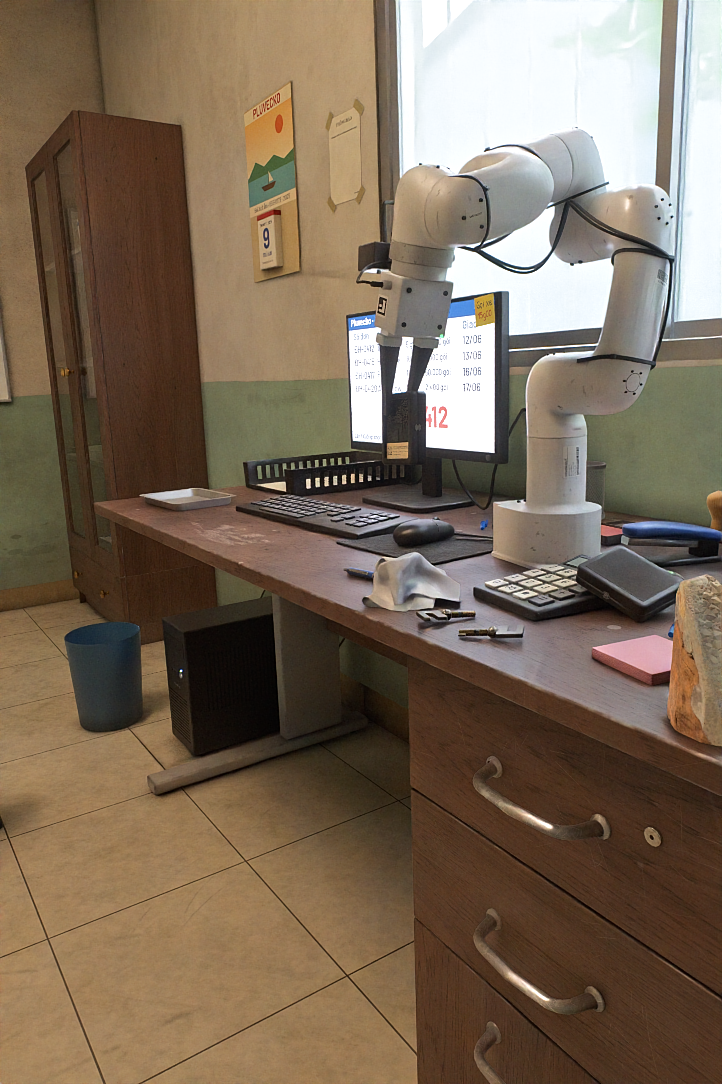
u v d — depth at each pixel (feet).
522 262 5.238
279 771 6.659
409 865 5.319
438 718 2.705
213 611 7.238
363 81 6.257
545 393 3.373
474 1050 2.617
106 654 7.330
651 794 1.982
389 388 3.281
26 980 4.408
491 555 3.758
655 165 4.327
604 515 4.573
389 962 4.446
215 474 9.922
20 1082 3.763
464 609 2.914
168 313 9.518
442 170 2.903
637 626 2.655
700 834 1.876
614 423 4.701
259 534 4.469
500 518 3.658
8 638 10.468
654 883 2.015
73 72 11.124
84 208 8.816
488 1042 2.640
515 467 5.451
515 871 2.476
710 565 3.427
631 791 2.035
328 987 4.280
